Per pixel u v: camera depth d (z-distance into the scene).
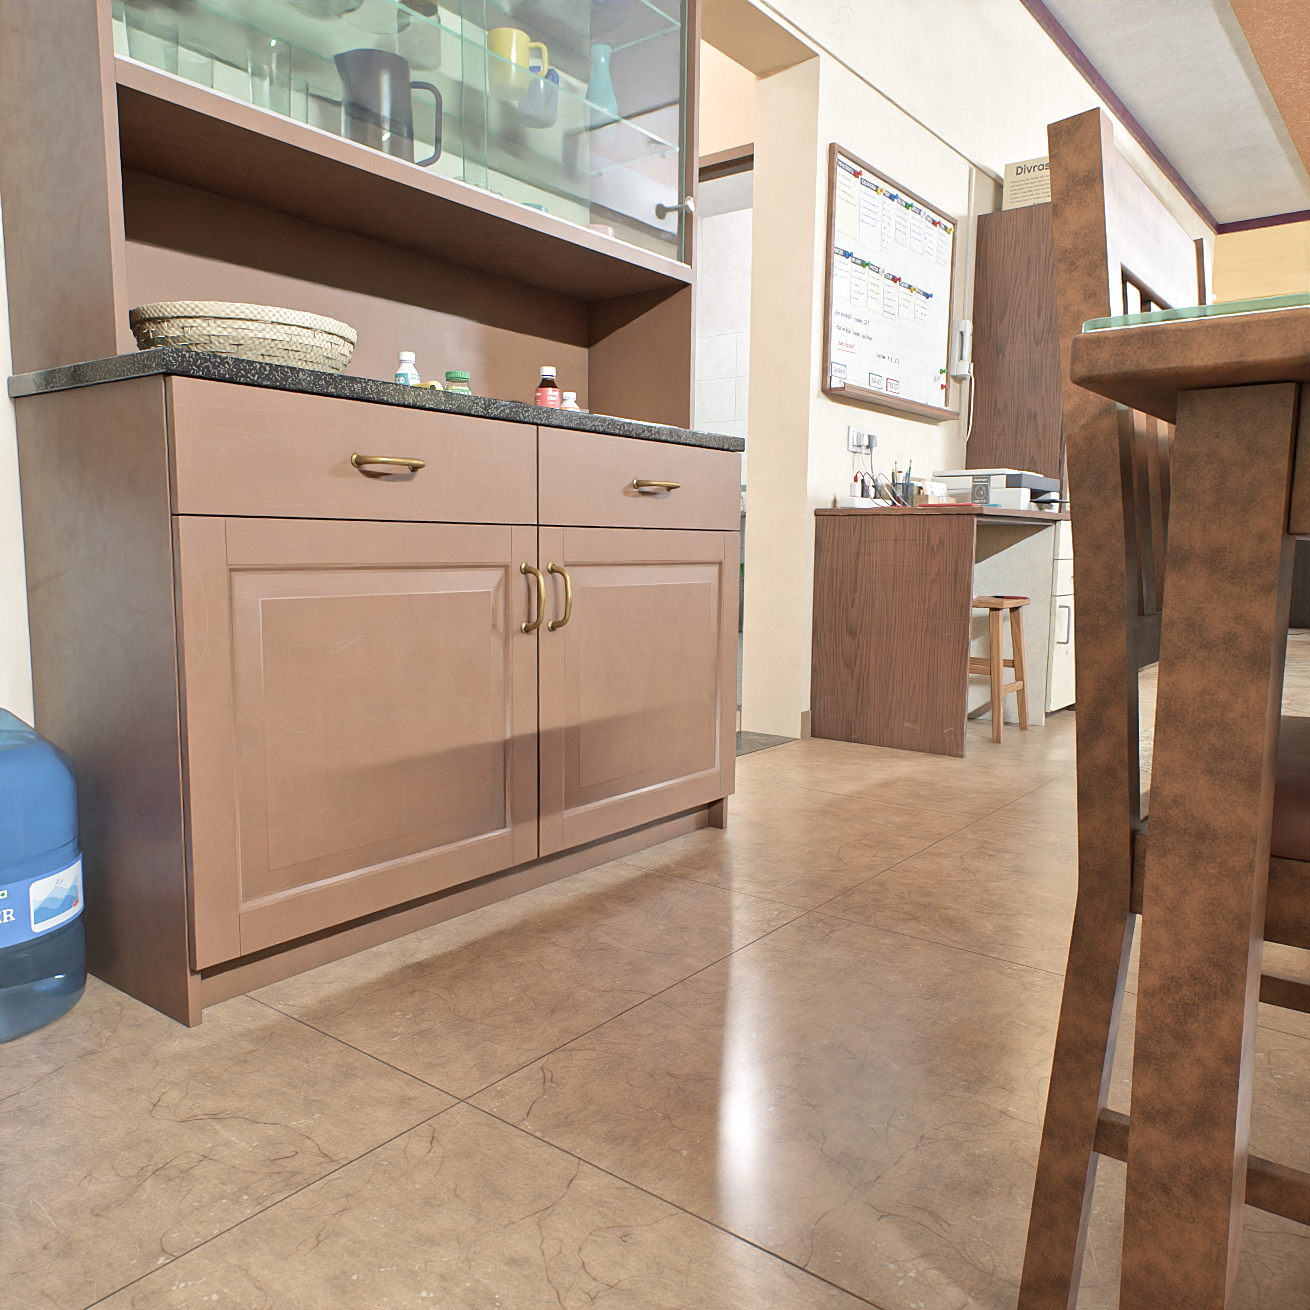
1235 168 6.424
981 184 4.229
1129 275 0.829
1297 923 0.718
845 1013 1.430
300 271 1.854
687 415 2.300
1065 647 3.800
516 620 1.748
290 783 1.434
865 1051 1.324
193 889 1.336
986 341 4.237
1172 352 0.552
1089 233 0.752
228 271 1.751
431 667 1.613
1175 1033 0.625
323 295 1.894
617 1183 1.048
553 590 1.812
